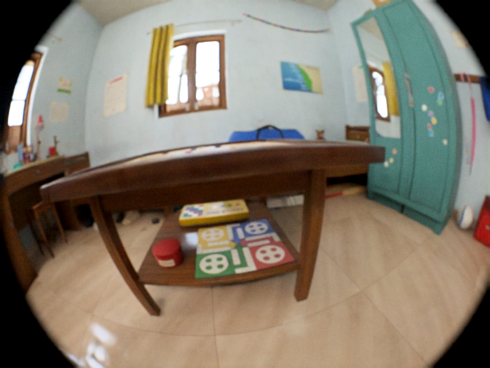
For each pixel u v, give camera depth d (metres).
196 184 0.353
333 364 0.222
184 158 0.221
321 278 0.629
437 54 0.268
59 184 0.159
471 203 0.419
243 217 0.829
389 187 1.102
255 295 0.582
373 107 1.131
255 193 0.386
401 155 0.937
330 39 1.785
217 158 0.231
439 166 0.581
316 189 0.402
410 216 0.905
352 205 1.324
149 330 0.346
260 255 0.558
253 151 0.241
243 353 0.320
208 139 1.885
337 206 1.344
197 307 0.509
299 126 2.063
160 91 1.486
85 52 0.836
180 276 0.451
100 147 1.558
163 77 1.517
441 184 0.572
